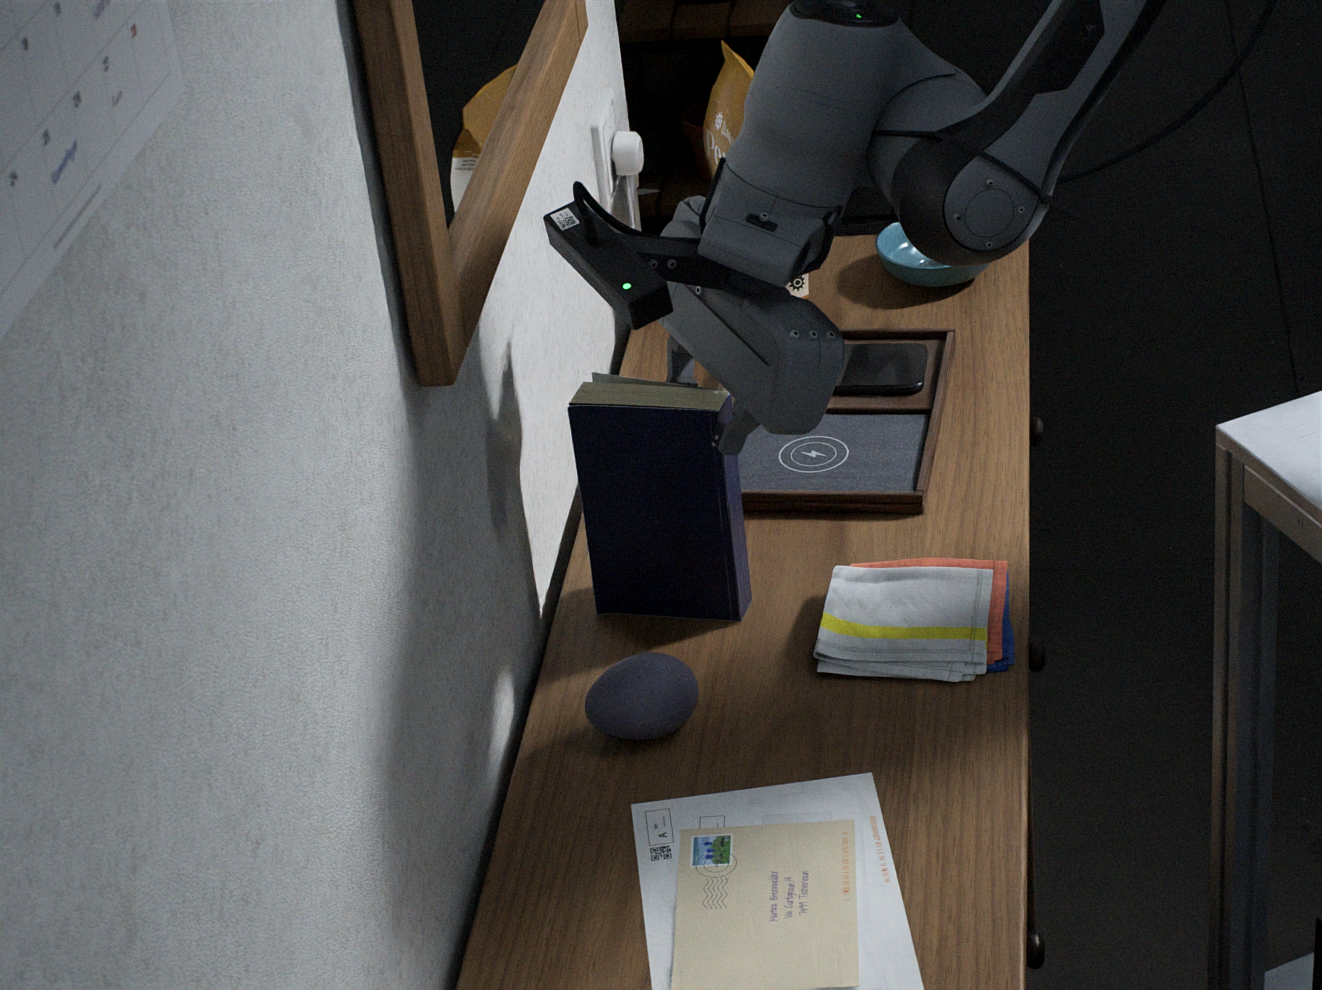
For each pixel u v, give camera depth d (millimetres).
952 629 1872
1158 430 3644
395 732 1559
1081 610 3295
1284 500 2092
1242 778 2309
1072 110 1688
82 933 1057
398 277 1594
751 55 4337
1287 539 3381
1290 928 2753
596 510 1914
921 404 2153
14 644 998
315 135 1423
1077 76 1679
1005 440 2110
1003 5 5042
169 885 1162
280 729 1333
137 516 1136
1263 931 2416
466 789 1735
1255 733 2298
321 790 1402
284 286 1360
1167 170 4345
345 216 1479
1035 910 2813
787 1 3905
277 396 1344
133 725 1124
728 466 1871
